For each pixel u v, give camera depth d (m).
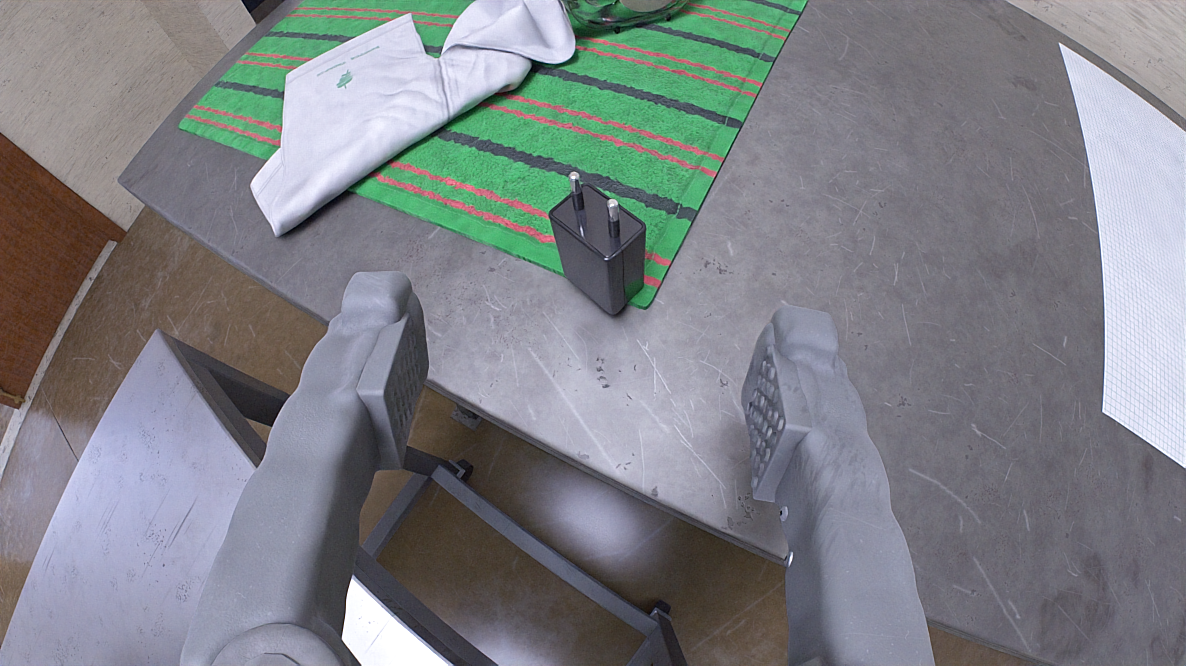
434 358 0.224
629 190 0.244
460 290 0.236
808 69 0.277
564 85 0.278
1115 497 0.161
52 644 0.206
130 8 1.065
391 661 0.207
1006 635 0.150
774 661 0.838
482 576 0.956
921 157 0.245
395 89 0.273
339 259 0.251
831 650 0.051
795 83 0.272
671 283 0.227
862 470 0.077
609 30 0.298
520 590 0.940
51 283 1.273
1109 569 0.149
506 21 0.260
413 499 0.829
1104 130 0.250
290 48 0.343
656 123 0.260
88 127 1.146
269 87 0.323
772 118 0.262
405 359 0.102
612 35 0.295
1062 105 0.261
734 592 0.901
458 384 0.218
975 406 0.191
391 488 1.039
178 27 1.186
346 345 0.096
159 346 0.290
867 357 0.205
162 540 0.236
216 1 1.071
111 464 0.258
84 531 0.240
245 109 0.316
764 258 0.228
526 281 0.234
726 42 0.285
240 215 0.275
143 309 1.322
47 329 1.307
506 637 0.905
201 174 0.300
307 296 0.244
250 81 0.333
